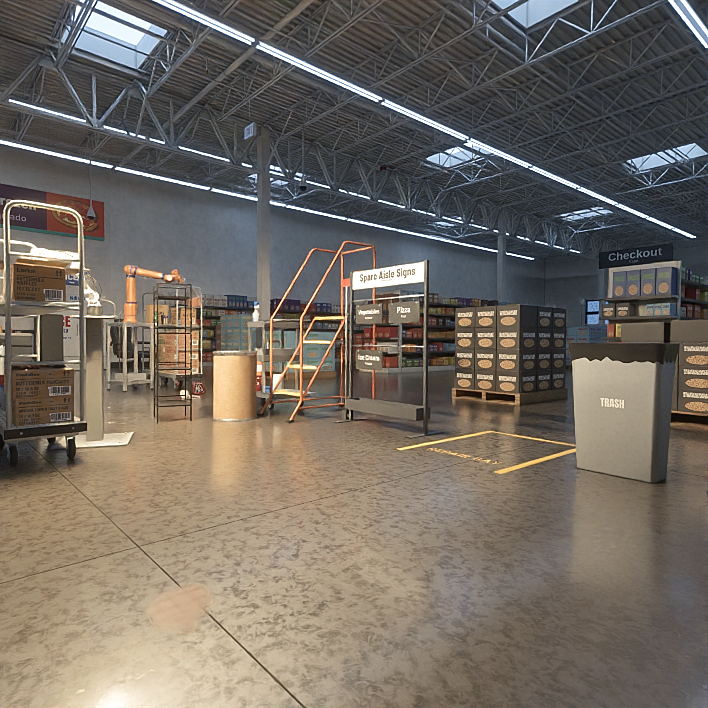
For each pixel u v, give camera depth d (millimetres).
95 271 12863
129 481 2688
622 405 2817
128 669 1171
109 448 3496
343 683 1122
